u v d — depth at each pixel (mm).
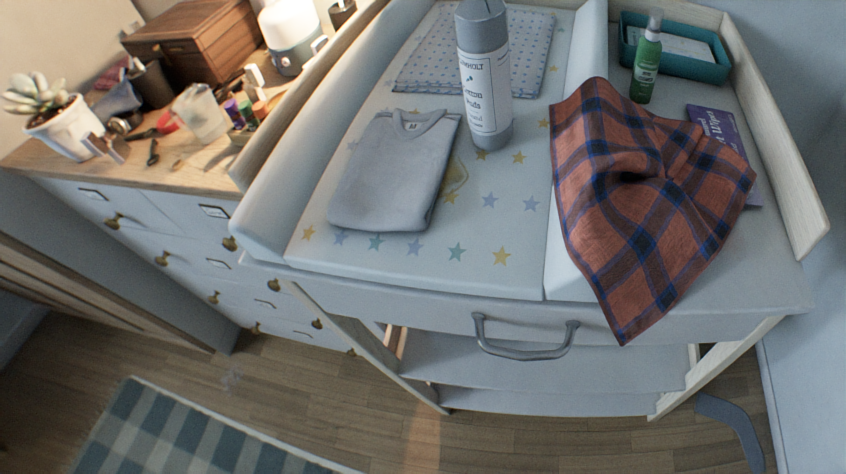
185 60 346
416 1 539
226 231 393
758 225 462
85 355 471
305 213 283
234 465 581
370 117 383
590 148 380
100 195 266
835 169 959
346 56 385
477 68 316
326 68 373
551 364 725
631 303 339
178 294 552
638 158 375
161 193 300
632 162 365
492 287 307
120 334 565
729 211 446
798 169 443
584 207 320
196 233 385
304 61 463
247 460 608
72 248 285
